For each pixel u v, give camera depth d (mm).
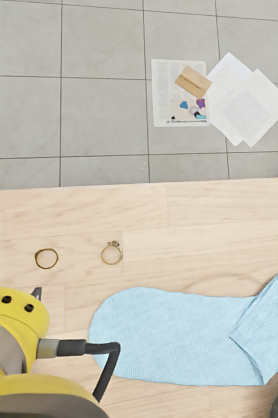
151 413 327
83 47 1284
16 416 99
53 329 321
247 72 1429
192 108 1340
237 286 369
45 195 341
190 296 352
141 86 1309
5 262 322
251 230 385
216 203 381
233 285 368
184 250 363
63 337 322
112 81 1285
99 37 1306
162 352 336
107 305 333
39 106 1206
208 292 361
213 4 1452
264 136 1392
